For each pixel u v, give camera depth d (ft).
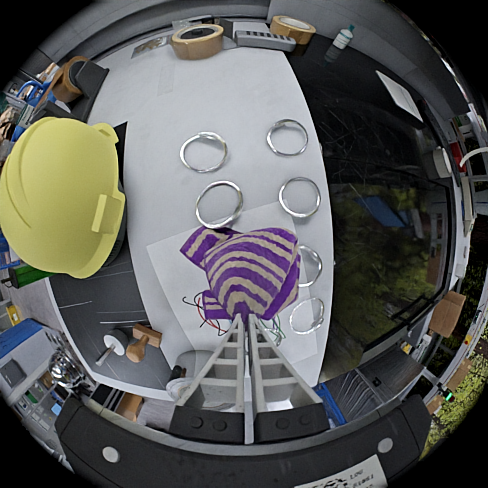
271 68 0.596
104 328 0.721
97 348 0.738
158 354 0.761
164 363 0.772
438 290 1.006
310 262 0.747
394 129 0.684
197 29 0.344
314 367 0.853
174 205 0.675
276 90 0.624
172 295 0.723
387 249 0.825
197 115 0.624
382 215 0.793
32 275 0.377
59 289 0.665
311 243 0.736
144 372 0.778
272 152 0.673
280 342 0.773
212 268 0.528
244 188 0.687
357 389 2.317
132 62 0.493
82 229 0.385
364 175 0.714
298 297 0.701
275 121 0.652
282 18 0.360
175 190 0.667
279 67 0.595
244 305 0.351
